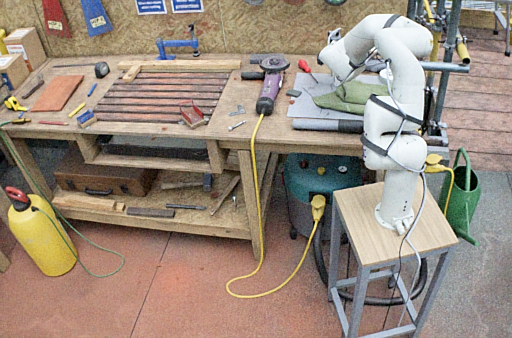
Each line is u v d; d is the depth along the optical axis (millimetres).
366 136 1146
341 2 1710
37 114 1819
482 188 2321
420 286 1857
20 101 1926
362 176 1973
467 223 1870
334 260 1686
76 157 2249
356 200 1418
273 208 2368
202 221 2017
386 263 1255
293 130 1558
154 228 2114
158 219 2049
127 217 2089
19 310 1992
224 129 1598
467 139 2634
